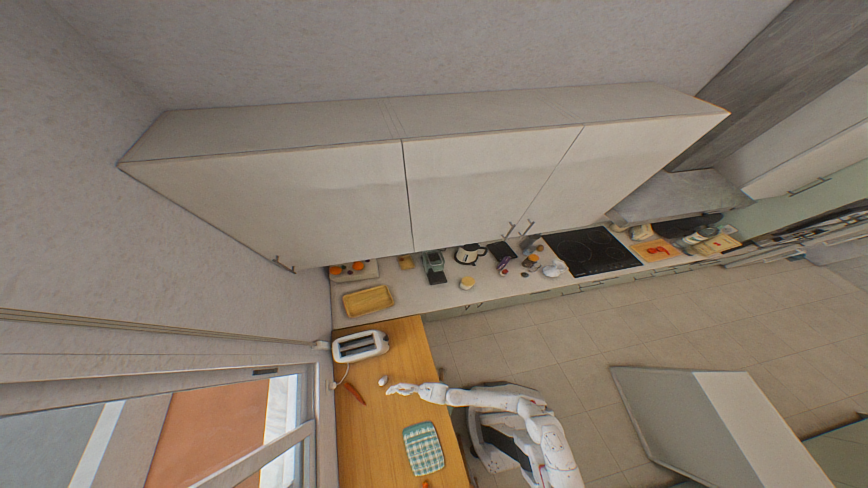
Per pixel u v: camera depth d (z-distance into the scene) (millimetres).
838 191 1306
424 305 1538
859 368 2121
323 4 519
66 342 351
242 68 593
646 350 2187
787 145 1081
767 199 1555
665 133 723
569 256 1799
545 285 1645
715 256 1830
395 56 635
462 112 665
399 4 544
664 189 1115
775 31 744
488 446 1395
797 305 2497
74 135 430
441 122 625
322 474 903
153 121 603
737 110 862
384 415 1157
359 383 1240
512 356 2135
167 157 502
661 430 1639
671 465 1565
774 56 758
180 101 631
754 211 1624
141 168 494
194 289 586
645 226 1850
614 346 2205
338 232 866
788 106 848
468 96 739
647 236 1836
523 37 653
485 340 2219
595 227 1994
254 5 501
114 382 428
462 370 2057
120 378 437
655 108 705
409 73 679
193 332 519
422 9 559
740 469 1228
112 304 417
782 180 1262
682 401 1505
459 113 661
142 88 590
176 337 510
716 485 1324
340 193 681
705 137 962
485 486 1614
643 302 2489
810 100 842
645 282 2641
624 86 819
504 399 1094
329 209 736
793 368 2112
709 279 2680
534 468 959
